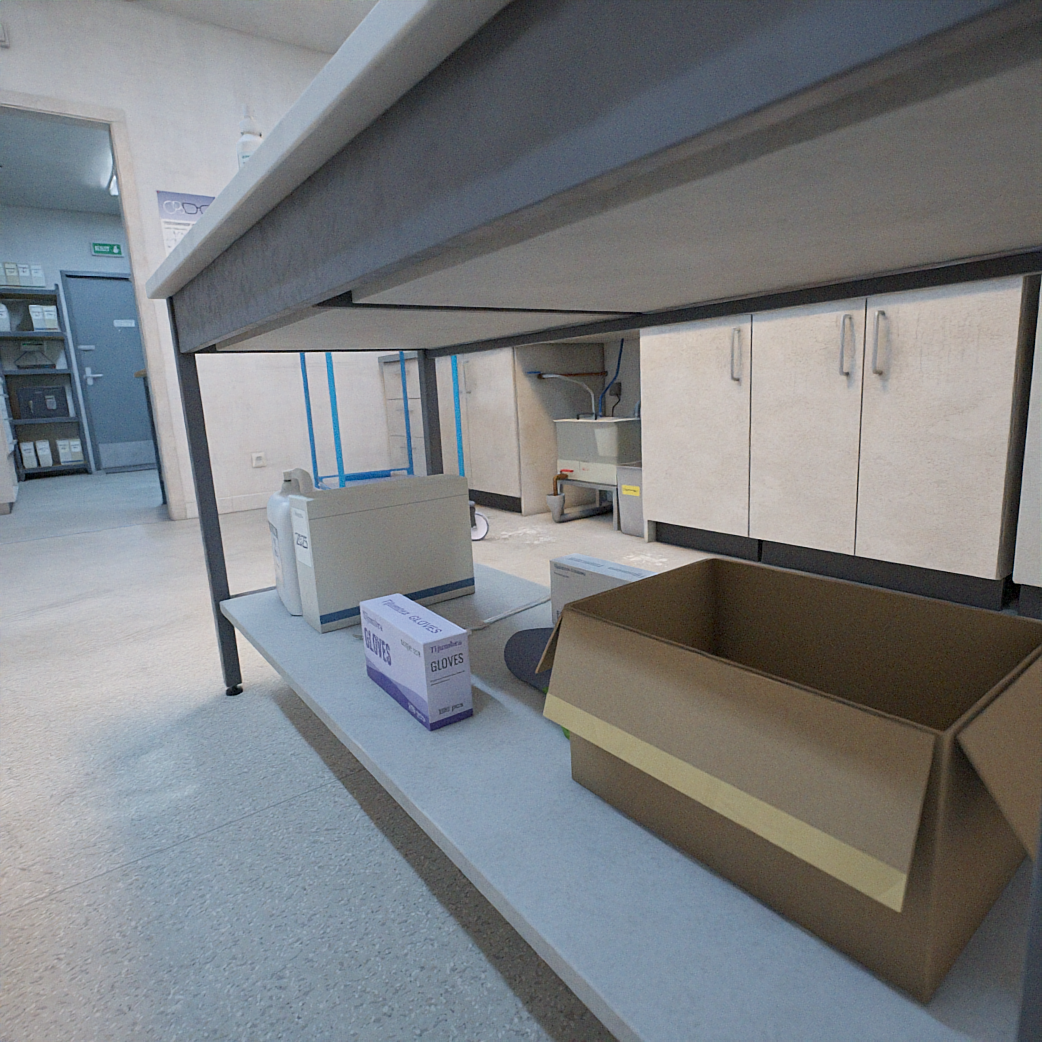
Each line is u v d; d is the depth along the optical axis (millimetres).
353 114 519
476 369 3483
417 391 4056
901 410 1803
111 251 7046
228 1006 724
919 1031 429
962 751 429
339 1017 705
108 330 7215
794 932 511
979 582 1777
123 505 4527
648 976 480
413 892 875
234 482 3986
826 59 242
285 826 1025
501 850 619
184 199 3643
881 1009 446
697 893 554
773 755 486
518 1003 710
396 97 493
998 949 486
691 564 813
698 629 834
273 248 776
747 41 266
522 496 3359
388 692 949
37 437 6902
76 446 6803
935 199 441
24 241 6641
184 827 1036
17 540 3473
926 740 412
